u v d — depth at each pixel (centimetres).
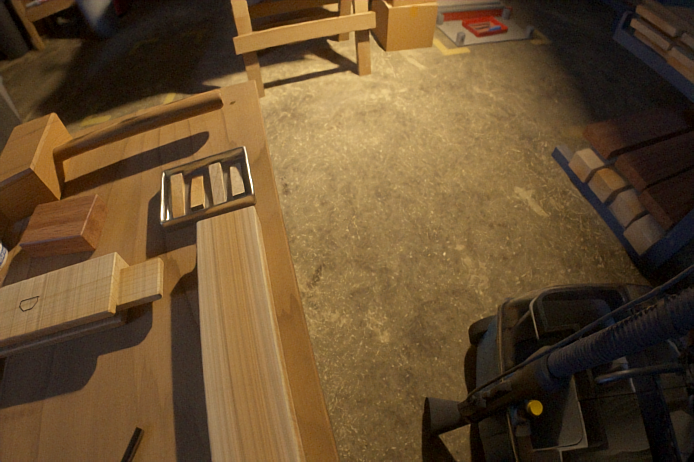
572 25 214.6
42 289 28.2
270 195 38.8
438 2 202.0
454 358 86.9
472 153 132.6
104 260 30.2
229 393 23.5
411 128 141.9
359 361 87.2
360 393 82.5
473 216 114.2
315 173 127.3
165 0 255.5
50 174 37.9
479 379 74.1
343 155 132.7
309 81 165.0
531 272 101.0
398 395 81.9
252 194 36.7
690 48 68.8
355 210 116.6
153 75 177.6
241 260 30.1
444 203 117.8
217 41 197.7
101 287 28.5
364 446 75.2
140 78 176.9
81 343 28.4
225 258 30.3
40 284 28.5
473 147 134.7
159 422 24.8
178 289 31.9
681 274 22.2
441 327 92.0
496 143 136.2
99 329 28.7
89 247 34.0
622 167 105.9
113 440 23.7
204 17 223.5
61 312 26.9
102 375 26.8
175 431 24.5
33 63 209.5
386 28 172.9
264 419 22.5
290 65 175.1
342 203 118.6
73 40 225.4
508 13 207.5
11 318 26.3
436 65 173.1
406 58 177.4
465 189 121.4
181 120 44.3
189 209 37.5
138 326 29.6
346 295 98.4
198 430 24.6
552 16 222.1
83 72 189.2
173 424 24.8
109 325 28.8
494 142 136.5
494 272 101.5
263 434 21.9
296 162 131.0
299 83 164.2
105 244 35.2
